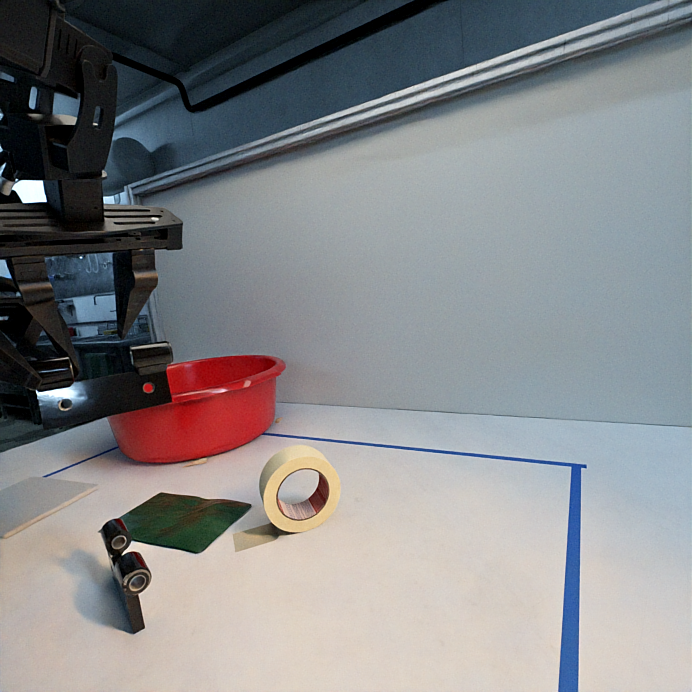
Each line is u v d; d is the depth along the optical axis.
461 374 0.860
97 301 4.745
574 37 0.647
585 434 0.704
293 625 0.374
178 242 0.370
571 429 0.730
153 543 0.521
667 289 0.670
